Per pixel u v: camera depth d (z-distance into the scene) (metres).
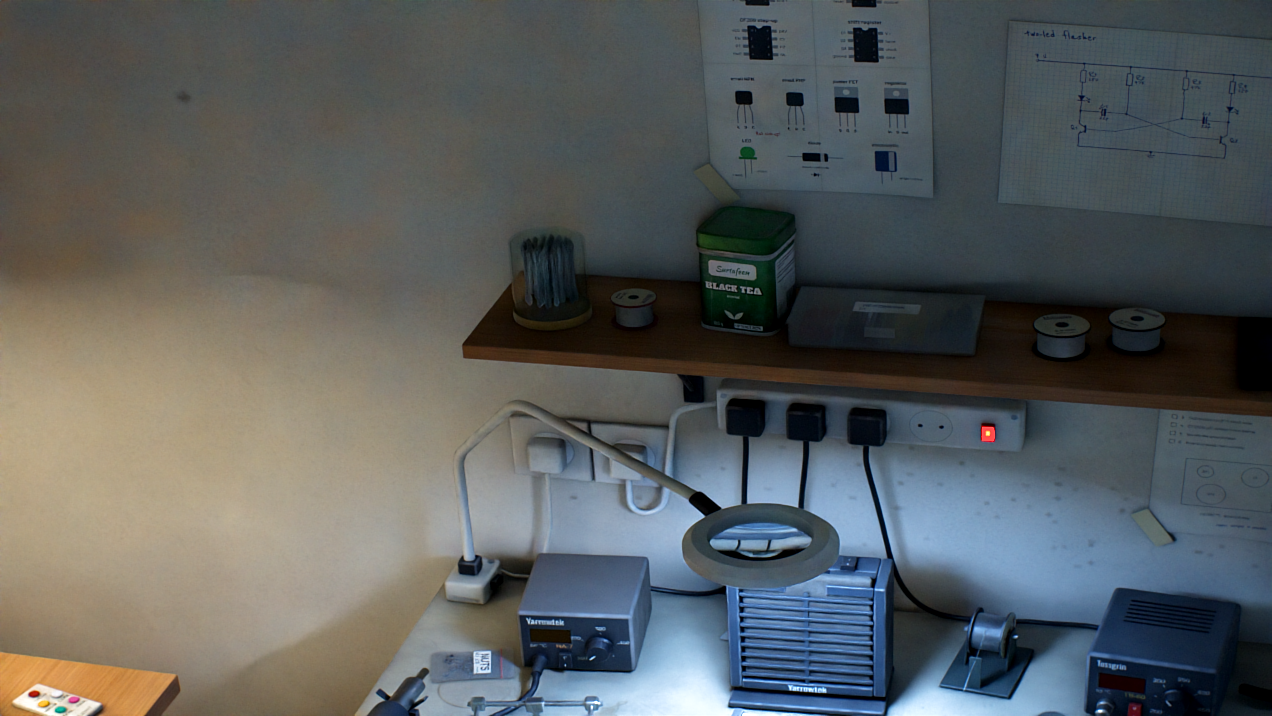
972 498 2.425
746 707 2.342
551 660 2.412
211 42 2.378
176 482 2.696
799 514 2.076
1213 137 2.149
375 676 2.772
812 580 2.259
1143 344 2.170
